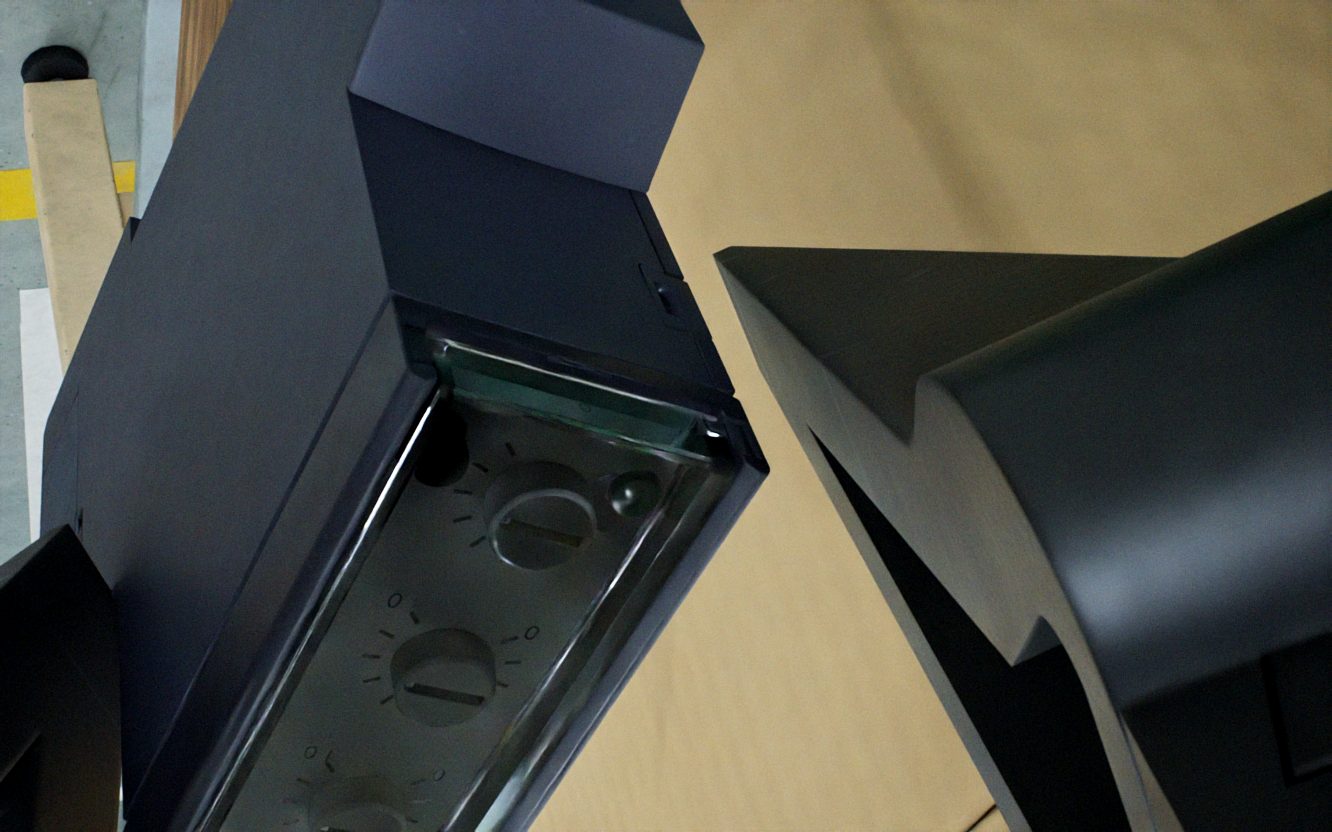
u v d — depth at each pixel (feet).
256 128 0.444
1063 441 0.192
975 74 0.518
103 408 0.522
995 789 0.337
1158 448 0.189
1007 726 0.323
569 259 0.368
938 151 0.507
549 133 0.397
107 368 0.532
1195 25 0.555
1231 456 0.187
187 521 0.406
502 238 0.361
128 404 0.493
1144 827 0.201
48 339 5.064
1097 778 0.311
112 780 0.424
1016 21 0.535
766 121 0.606
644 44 0.399
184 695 0.374
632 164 0.408
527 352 0.331
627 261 0.380
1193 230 0.503
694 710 0.740
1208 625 0.187
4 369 5.134
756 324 0.396
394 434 0.311
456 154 0.382
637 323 0.359
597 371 0.336
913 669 0.557
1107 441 0.191
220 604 0.367
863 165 0.546
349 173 0.364
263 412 0.374
